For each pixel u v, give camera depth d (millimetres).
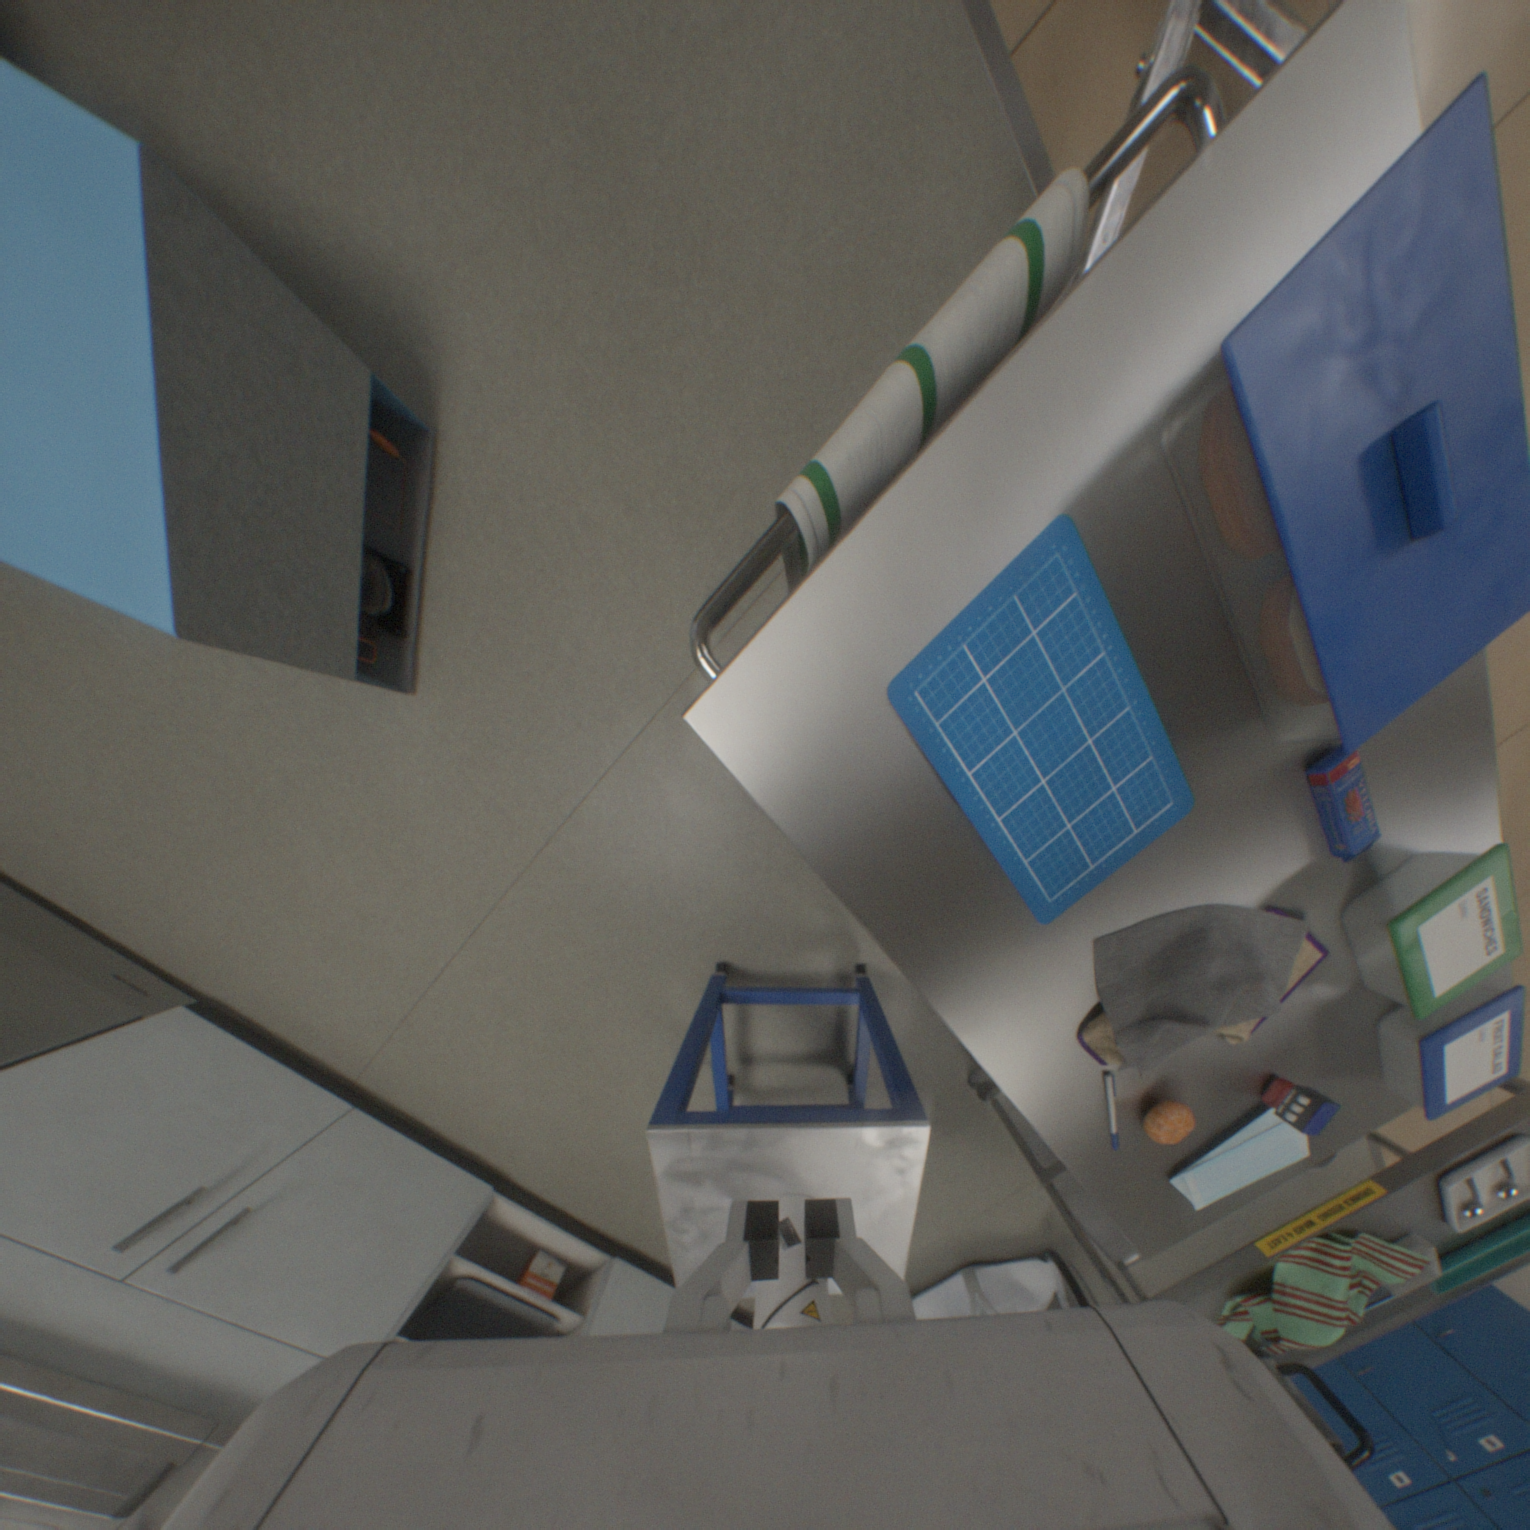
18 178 437
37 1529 919
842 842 442
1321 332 260
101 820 1091
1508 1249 843
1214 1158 665
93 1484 941
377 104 685
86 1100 981
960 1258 2136
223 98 667
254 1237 1063
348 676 876
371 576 862
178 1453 831
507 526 931
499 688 1054
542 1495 74
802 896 1335
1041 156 766
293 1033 1384
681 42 685
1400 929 461
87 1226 884
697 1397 88
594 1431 82
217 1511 69
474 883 1241
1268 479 290
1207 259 289
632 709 1097
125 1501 956
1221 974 502
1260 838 473
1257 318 256
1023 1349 99
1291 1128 650
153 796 1080
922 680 386
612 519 941
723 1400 88
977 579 359
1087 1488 78
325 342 644
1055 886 476
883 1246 889
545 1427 82
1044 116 747
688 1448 81
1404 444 280
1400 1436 1612
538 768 1134
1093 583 364
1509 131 784
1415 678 349
